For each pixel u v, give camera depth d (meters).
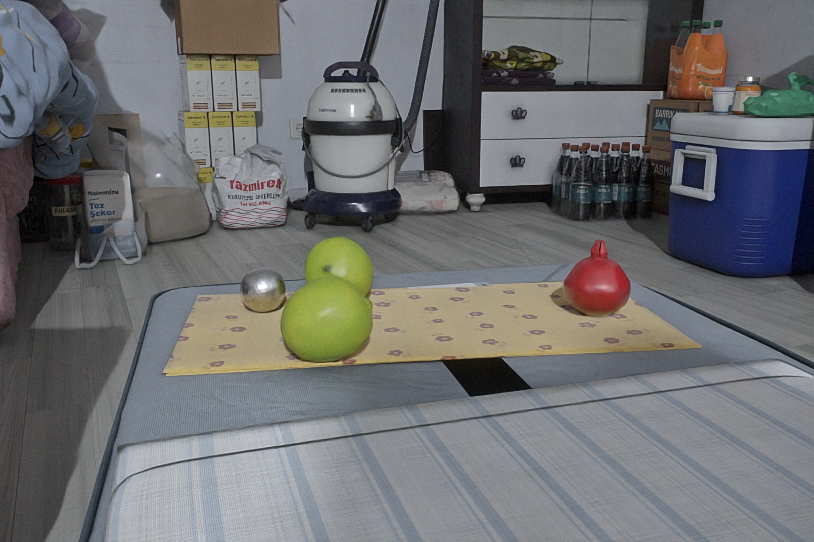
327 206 2.562
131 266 2.126
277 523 0.370
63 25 1.667
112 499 0.394
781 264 1.992
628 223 2.759
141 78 2.761
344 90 2.492
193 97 2.671
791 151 1.896
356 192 2.570
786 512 0.379
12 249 1.811
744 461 0.430
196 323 0.678
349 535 0.360
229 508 0.383
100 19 2.661
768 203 1.923
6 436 1.118
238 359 0.591
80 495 0.961
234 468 0.423
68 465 1.035
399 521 0.371
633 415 0.489
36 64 1.333
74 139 2.158
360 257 0.703
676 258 2.224
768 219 1.934
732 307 1.749
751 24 2.758
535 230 2.631
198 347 0.617
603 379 0.559
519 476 0.413
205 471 0.420
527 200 3.276
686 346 0.623
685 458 0.433
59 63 1.402
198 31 2.573
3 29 1.296
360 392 0.535
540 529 0.365
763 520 0.372
